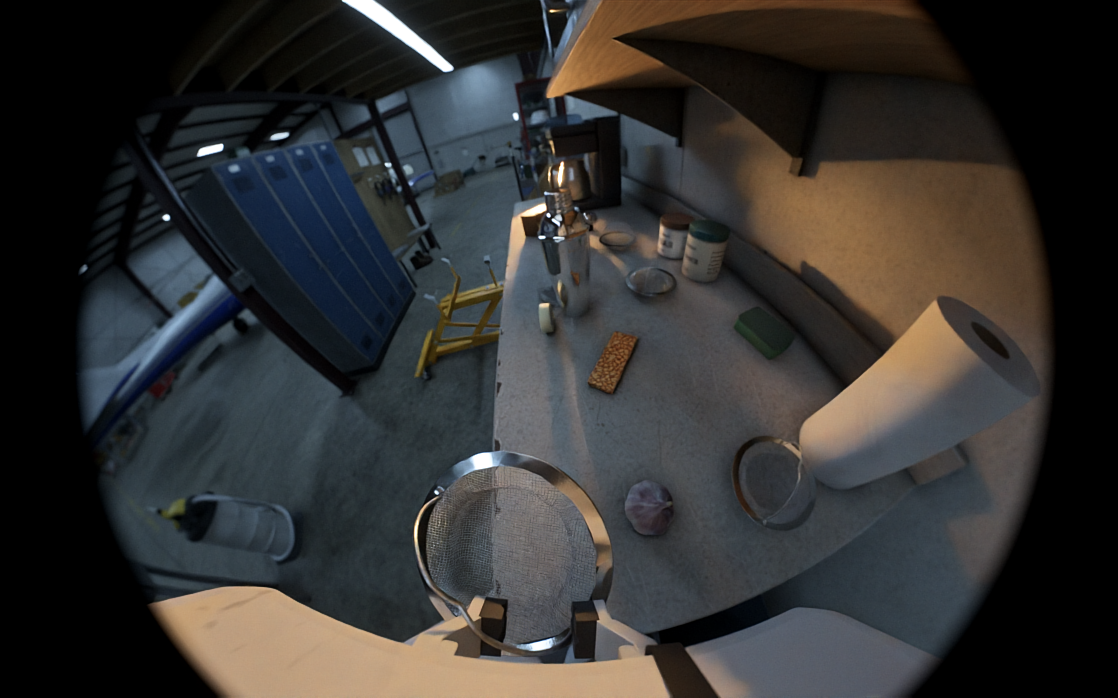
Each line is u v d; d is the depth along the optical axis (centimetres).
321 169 125.0
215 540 45.0
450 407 146.0
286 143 825.8
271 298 110.9
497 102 1034.8
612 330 43.8
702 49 17.1
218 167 52.1
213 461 126.4
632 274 51.6
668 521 20.2
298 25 44.5
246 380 219.0
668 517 20.2
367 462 123.6
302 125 790.9
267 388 195.1
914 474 15.0
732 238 48.8
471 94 976.2
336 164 139.8
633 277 51.2
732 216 48.8
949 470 10.6
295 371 206.2
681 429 29.4
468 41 151.4
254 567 69.7
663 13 11.2
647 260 59.3
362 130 949.3
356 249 168.7
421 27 100.1
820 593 27.7
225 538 49.6
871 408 14.2
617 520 23.5
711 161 48.9
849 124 16.9
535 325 48.0
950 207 9.2
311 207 120.0
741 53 16.8
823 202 26.0
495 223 398.6
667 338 40.5
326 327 139.1
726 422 28.7
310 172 115.2
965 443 9.7
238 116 396.5
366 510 102.6
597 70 29.3
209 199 56.9
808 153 25.1
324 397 169.2
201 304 201.2
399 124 996.2
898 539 15.9
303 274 115.9
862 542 21.9
